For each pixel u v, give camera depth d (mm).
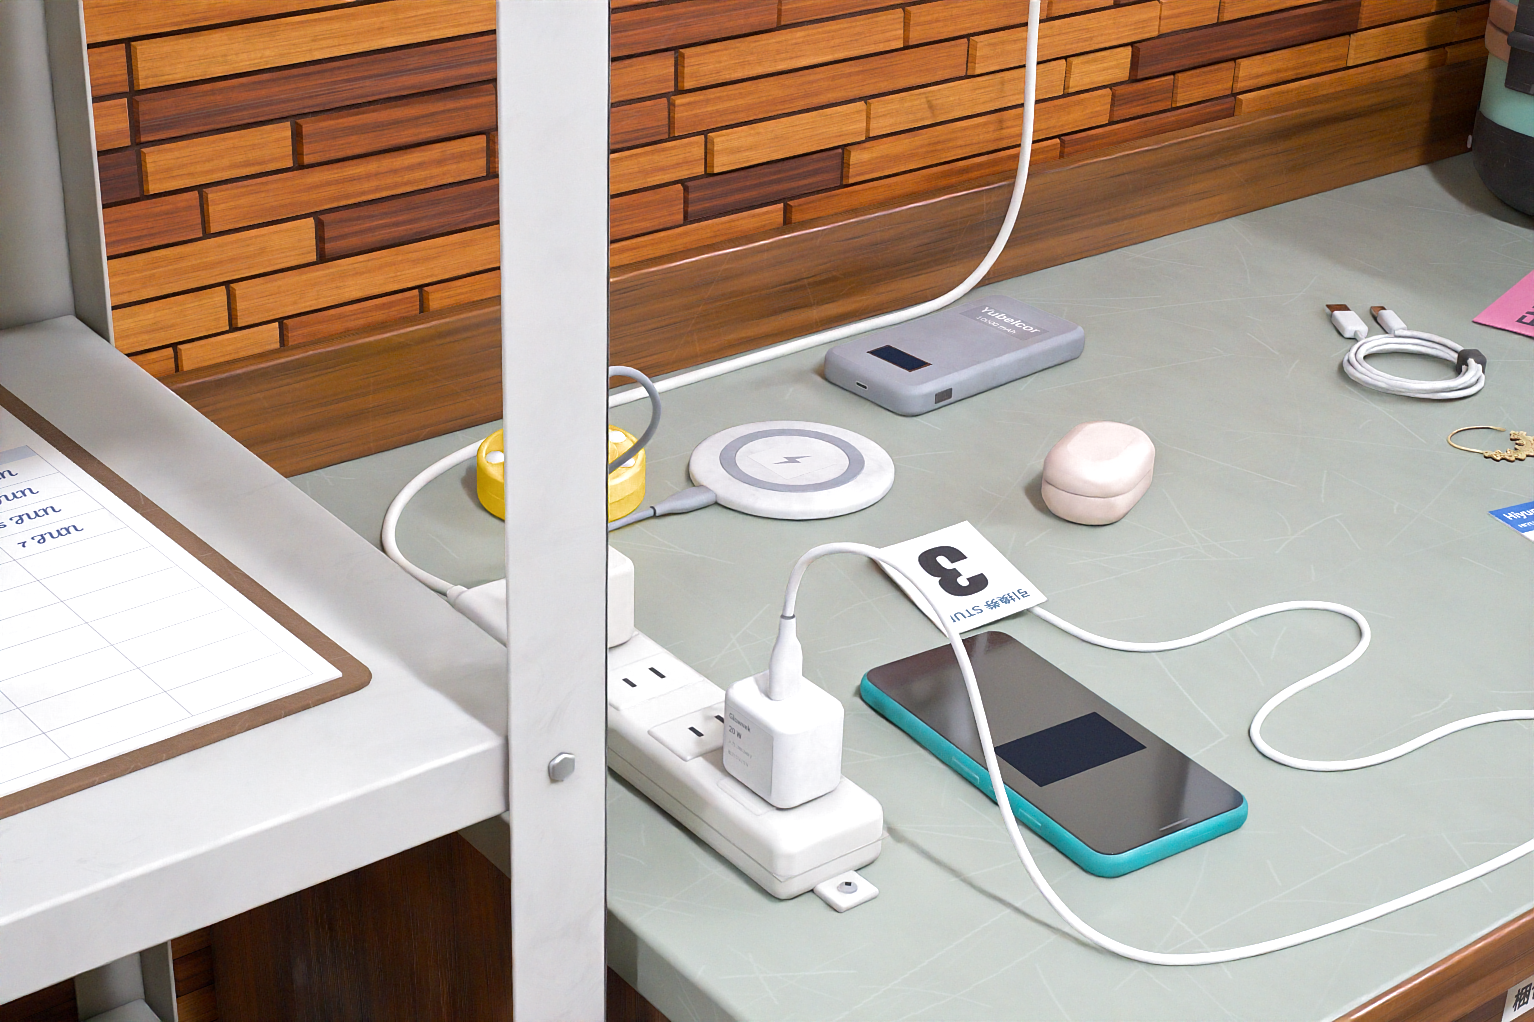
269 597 820
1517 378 1282
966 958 826
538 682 746
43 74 993
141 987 1201
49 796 712
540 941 790
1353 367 1267
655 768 889
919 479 1151
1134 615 1041
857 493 1117
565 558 734
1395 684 997
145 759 730
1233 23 1458
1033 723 941
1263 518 1127
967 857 878
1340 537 1113
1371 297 1378
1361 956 834
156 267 1069
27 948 671
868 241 1301
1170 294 1371
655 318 1229
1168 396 1246
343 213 1121
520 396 700
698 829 875
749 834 849
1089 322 1330
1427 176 1569
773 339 1285
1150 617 1040
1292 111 1484
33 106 995
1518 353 1313
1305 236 1462
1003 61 1344
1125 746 929
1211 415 1227
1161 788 904
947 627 809
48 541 847
